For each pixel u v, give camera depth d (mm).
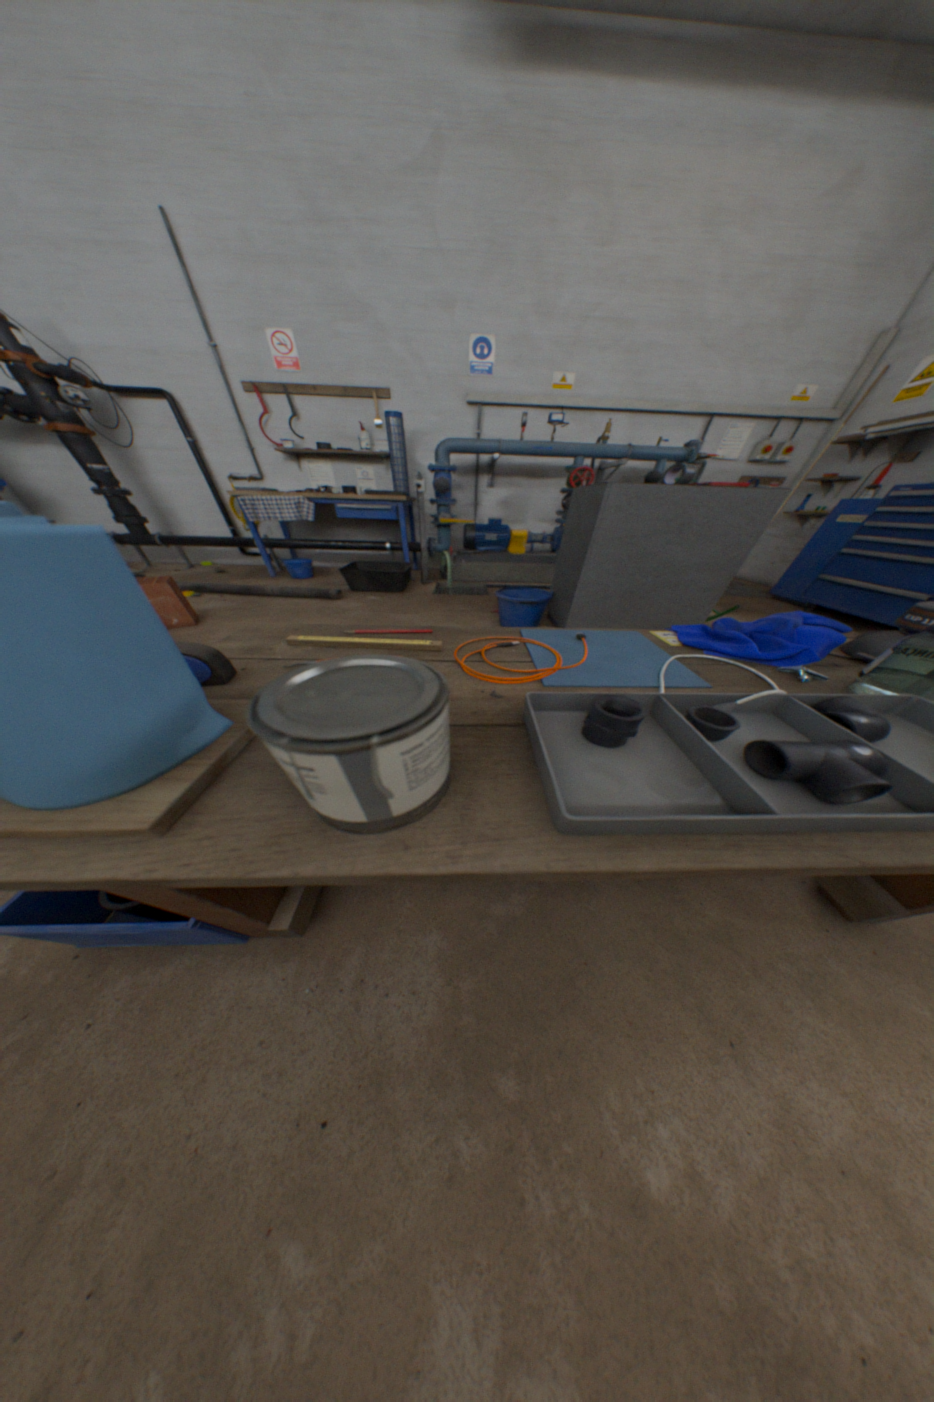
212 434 2483
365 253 1899
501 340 2165
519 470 2702
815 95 1595
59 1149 332
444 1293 277
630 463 2686
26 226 1806
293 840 207
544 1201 315
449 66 1524
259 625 554
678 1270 288
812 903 563
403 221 1824
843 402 2397
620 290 2023
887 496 1732
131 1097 362
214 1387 245
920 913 483
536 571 2759
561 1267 288
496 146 1670
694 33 1485
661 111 1615
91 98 1557
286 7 1425
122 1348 256
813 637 470
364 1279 281
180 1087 369
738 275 1992
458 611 2031
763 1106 369
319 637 481
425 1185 320
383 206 1788
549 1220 306
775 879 599
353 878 193
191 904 323
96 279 1943
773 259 1952
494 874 194
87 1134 340
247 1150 335
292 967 466
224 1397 243
